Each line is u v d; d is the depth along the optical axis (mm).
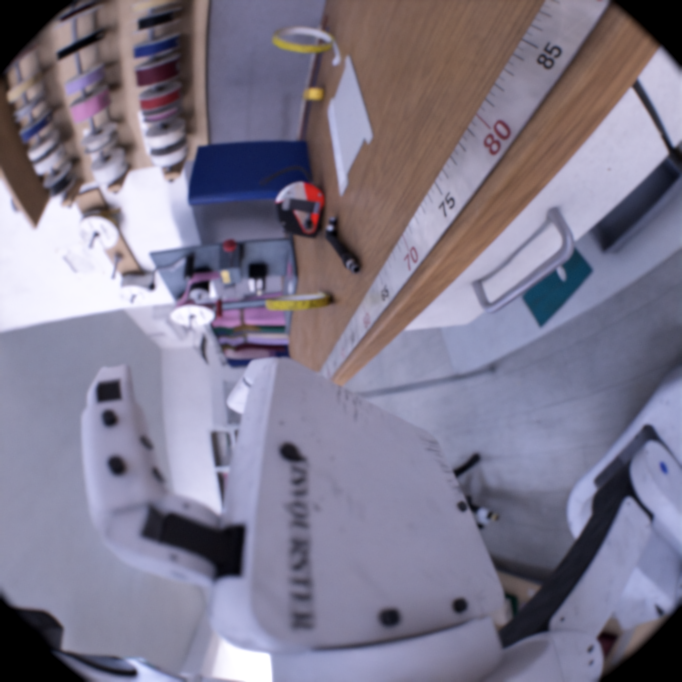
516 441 1086
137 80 255
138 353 3399
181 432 4063
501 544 1088
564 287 636
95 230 581
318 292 478
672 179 227
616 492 273
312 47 244
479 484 1324
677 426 227
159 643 1200
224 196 412
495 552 1119
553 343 893
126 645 760
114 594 1141
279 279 1235
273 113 520
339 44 244
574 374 799
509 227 176
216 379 4532
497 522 1149
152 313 3128
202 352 4075
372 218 238
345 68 241
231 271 670
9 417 827
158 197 648
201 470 3926
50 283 744
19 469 785
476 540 70
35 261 602
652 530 223
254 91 449
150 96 297
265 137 581
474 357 1070
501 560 1060
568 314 636
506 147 89
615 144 88
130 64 253
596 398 700
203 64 334
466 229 131
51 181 332
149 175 566
